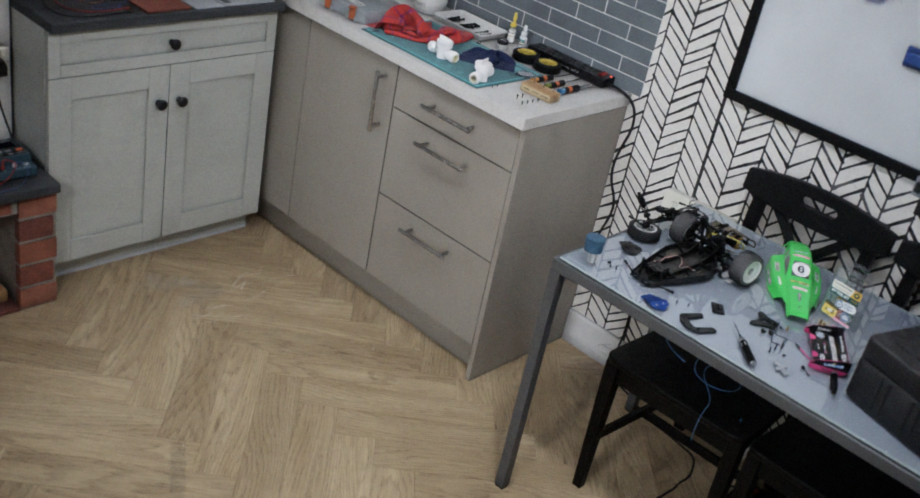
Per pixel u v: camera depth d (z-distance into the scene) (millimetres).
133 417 2879
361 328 3454
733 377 2287
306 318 3446
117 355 3100
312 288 3610
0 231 3167
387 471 2879
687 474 3107
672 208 2790
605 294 2478
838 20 2705
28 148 3174
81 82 3061
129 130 3266
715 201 3096
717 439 2602
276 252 3773
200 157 3518
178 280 3502
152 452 2775
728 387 2724
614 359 2743
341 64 3367
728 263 2616
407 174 3276
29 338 3093
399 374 3274
